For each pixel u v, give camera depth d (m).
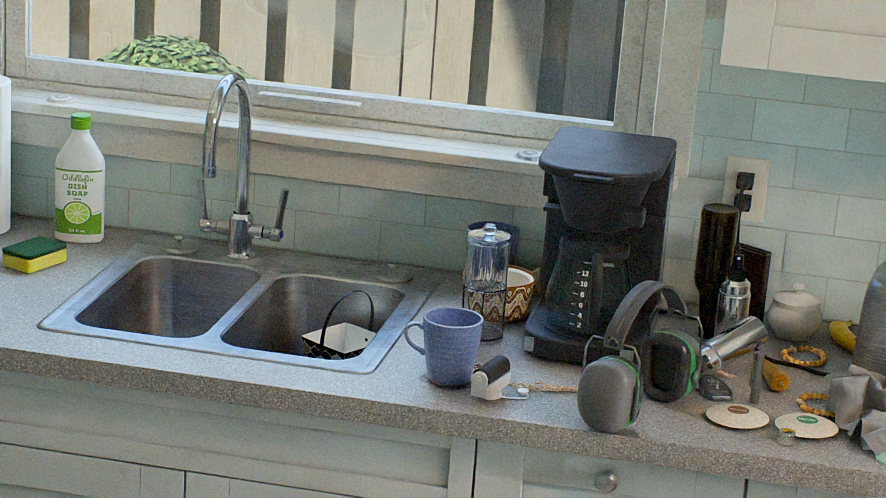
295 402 3.270
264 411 3.332
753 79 3.597
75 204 3.810
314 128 3.810
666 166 3.394
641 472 3.228
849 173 3.611
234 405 3.340
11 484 3.480
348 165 3.788
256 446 3.363
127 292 3.719
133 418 3.394
